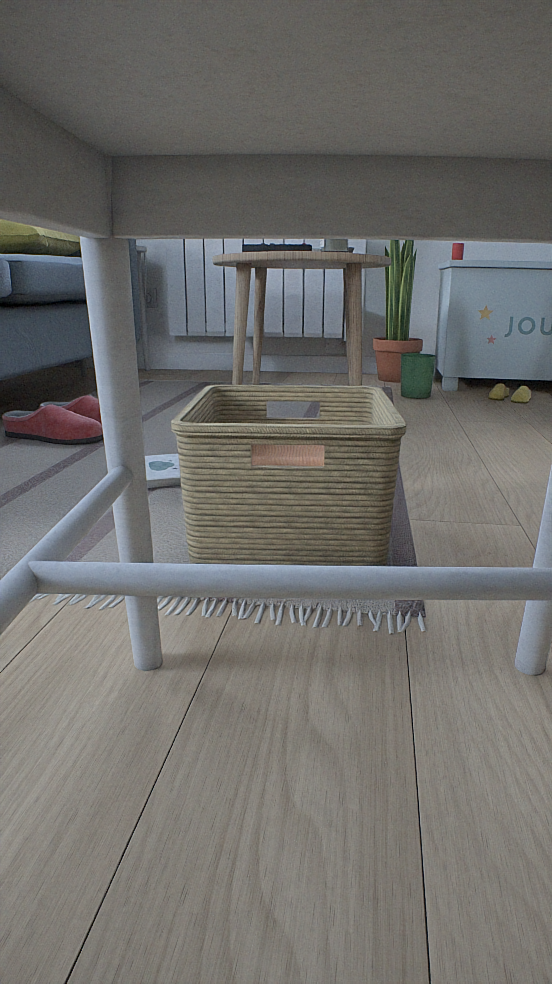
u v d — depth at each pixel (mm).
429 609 689
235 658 596
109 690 546
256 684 557
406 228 415
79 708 521
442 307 2233
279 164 403
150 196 411
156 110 298
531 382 2367
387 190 407
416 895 357
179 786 440
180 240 2390
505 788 438
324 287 2463
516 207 409
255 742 485
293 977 311
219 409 913
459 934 333
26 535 868
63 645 614
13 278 1429
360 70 240
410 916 344
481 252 2341
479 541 874
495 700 535
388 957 321
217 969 315
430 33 202
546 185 404
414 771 455
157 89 265
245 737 490
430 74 243
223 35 206
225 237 424
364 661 592
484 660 593
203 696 540
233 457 667
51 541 346
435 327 2455
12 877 364
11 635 630
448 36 204
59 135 323
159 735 491
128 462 489
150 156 403
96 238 419
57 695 537
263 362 2587
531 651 560
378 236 417
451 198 408
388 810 420
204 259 2446
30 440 1403
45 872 369
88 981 307
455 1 177
